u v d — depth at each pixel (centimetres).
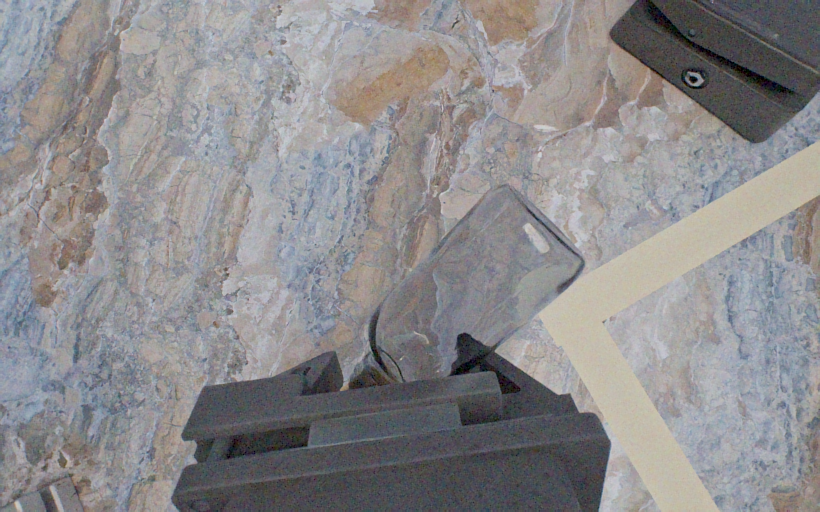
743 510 27.6
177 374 30.1
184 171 32.3
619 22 31.3
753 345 29.0
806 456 27.9
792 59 25.3
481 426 10.7
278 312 30.5
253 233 31.4
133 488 29.1
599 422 10.5
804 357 28.8
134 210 32.0
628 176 31.0
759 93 27.8
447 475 10.1
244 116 32.8
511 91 32.3
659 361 29.1
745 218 30.2
